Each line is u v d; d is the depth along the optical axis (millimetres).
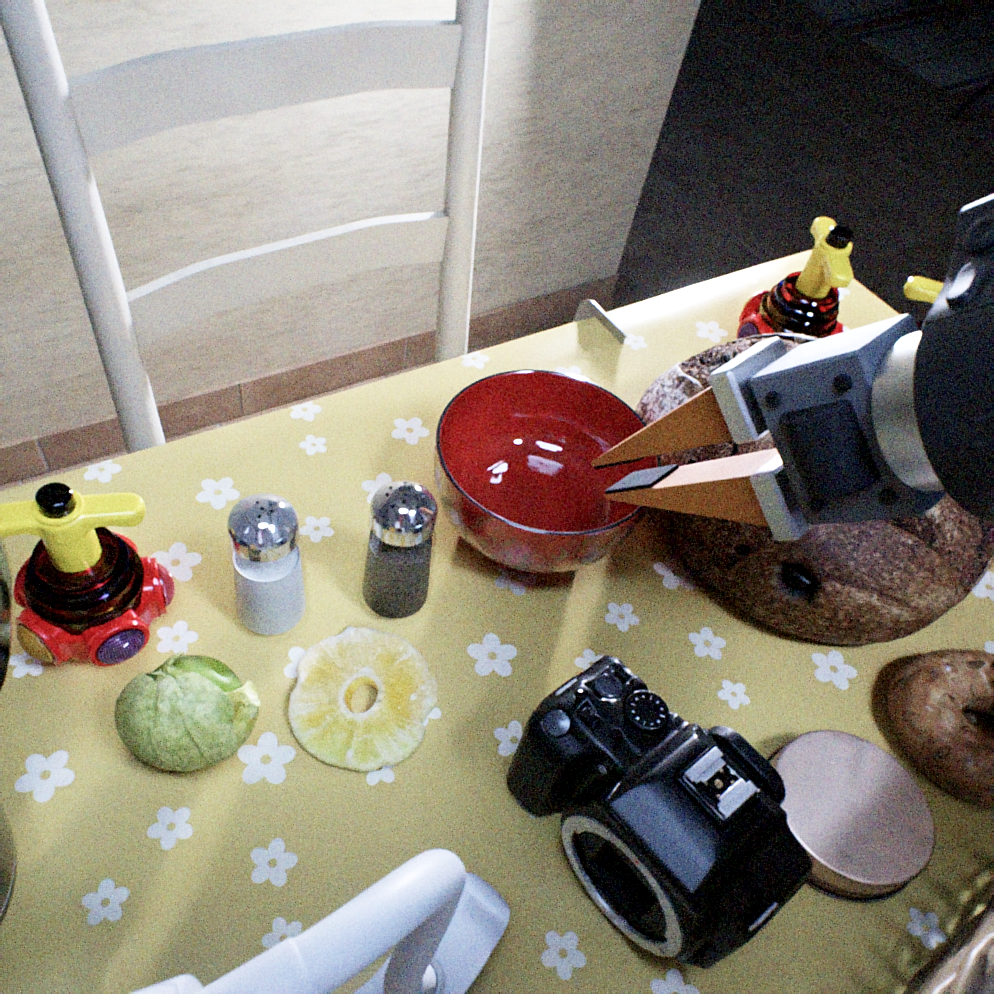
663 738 373
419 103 1320
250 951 375
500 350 632
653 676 478
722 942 360
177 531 504
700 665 486
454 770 433
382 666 456
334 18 1169
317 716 436
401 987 256
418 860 178
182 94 652
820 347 329
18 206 1144
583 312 678
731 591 495
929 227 2234
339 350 1608
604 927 396
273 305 1457
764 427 348
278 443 554
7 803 402
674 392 522
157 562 458
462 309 911
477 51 734
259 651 462
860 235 2184
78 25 1033
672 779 348
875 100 2632
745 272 722
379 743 429
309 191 1335
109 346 723
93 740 424
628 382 625
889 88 2686
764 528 466
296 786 420
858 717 476
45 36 566
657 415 520
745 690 479
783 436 336
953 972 282
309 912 387
